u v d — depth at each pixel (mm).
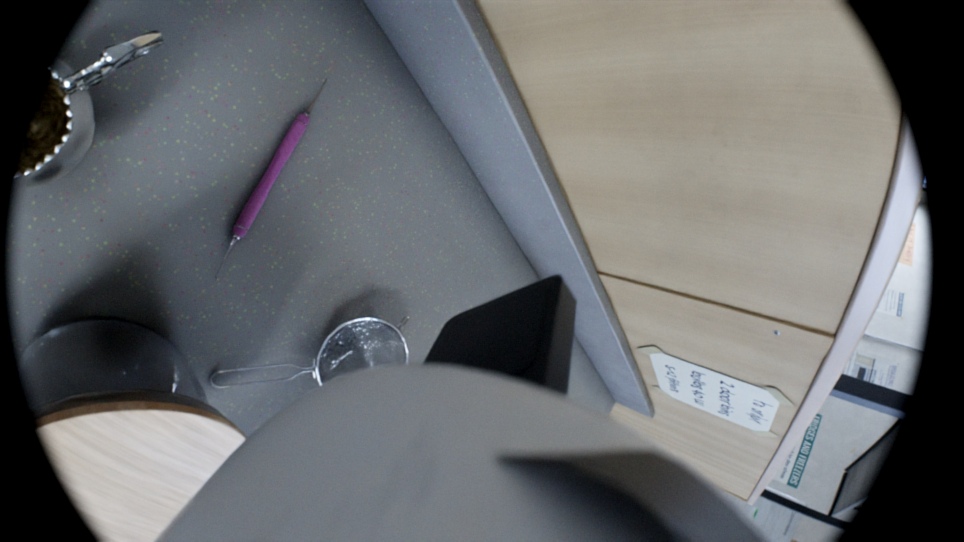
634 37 227
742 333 422
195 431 145
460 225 428
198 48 228
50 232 194
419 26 286
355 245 344
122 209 220
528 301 50
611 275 484
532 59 285
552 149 356
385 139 340
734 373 511
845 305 294
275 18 255
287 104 277
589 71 266
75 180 198
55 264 199
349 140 317
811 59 176
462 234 434
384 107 332
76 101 142
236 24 239
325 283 332
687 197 310
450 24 269
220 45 236
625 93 264
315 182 306
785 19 169
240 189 268
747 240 308
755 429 626
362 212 341
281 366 320
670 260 392
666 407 817
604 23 230
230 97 249
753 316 378
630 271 454
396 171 356
